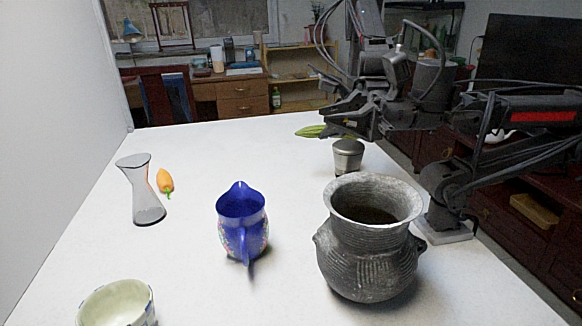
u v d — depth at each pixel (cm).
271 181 91.3
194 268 63.3
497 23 181.2
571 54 144.7
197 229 73.9
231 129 127.8
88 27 104.0
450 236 65.5
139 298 53.5
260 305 55.2
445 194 60.6
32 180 66.4
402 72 51.1
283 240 69.4
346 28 90.5
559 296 145.9
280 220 75.5
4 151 59.5
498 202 168.2
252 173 95.8
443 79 51.3
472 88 206.0
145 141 120.9
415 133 244.6
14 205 60.3
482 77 196.8
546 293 147.6
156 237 72.1
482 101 53.8
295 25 275.7
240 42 283.1
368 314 52.7
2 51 62.3
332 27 282.0
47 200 70.6
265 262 63.9
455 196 61.1
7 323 54.2
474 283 57.2
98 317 51.3
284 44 263.7
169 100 210.4
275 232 71.8
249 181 91.8
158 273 62.6
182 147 114.6
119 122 121.2
